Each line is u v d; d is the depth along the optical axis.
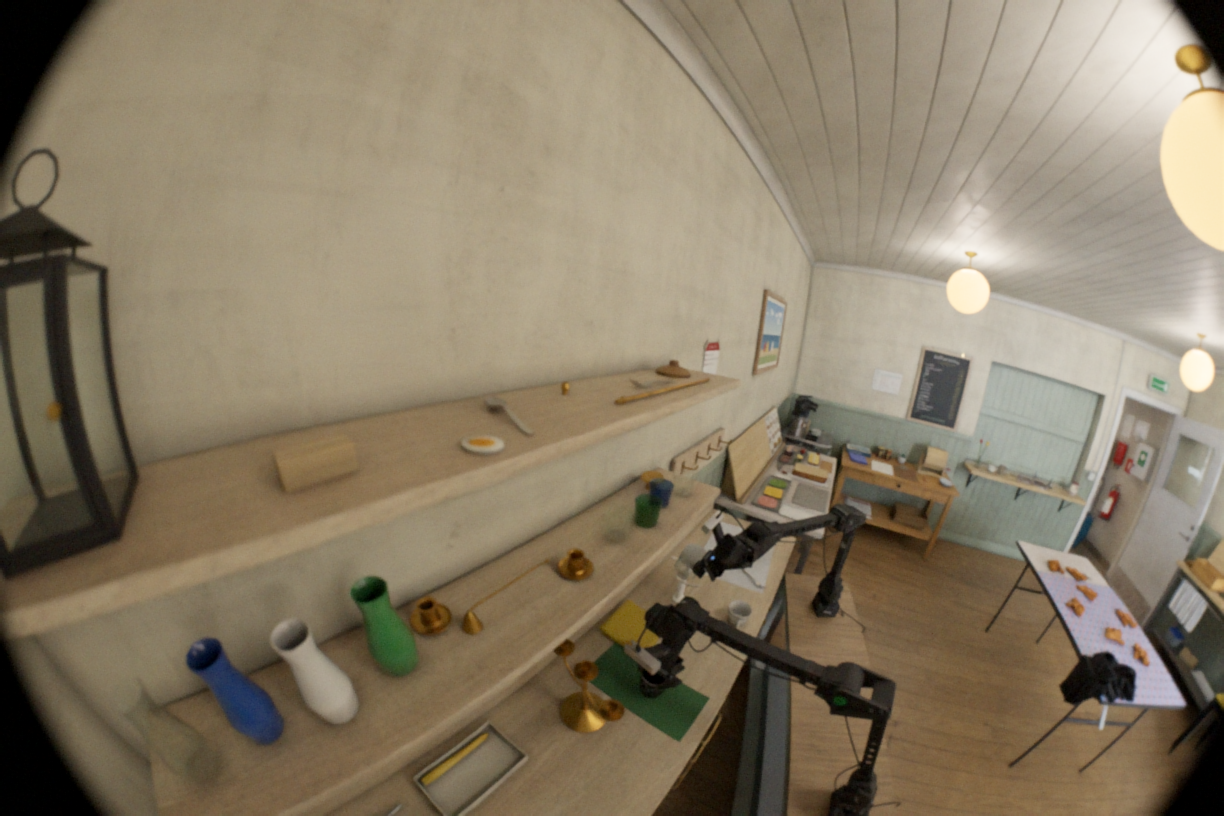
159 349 0.152
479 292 0.482
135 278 0.114
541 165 0.501
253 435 0.258
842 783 0.520
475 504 0.559
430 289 0.416
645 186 0.740
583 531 0.745
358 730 0.235
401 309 0.389
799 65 0.649
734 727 1.244
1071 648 1.004
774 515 1.654
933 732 0.960
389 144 0.304
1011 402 2.304
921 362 2.740
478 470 0.294
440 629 0.425
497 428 0.396
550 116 0.479
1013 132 0.494
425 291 0.411
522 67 0.400
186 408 0.187
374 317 0.362
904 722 1.080
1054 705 0.710
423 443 0.327
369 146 0.285
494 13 0.319
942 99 0.545
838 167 1.198
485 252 0.471
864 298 2.990
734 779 0.974
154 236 0.121
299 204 0.246
